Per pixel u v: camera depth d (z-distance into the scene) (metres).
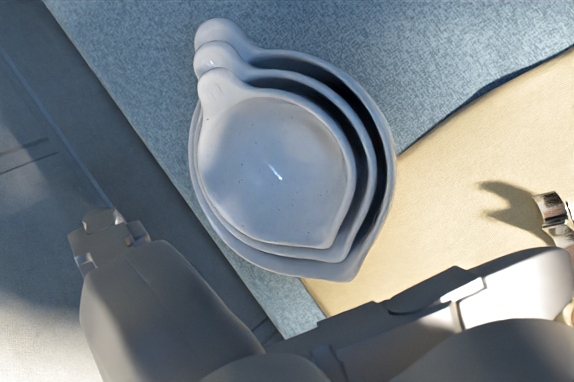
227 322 0.232
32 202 0.583
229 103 0.379
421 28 0.397
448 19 0.389
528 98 0.378
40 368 0.516
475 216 0.408
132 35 0.487
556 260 0.250
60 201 0.600
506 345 0.175
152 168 0.684
